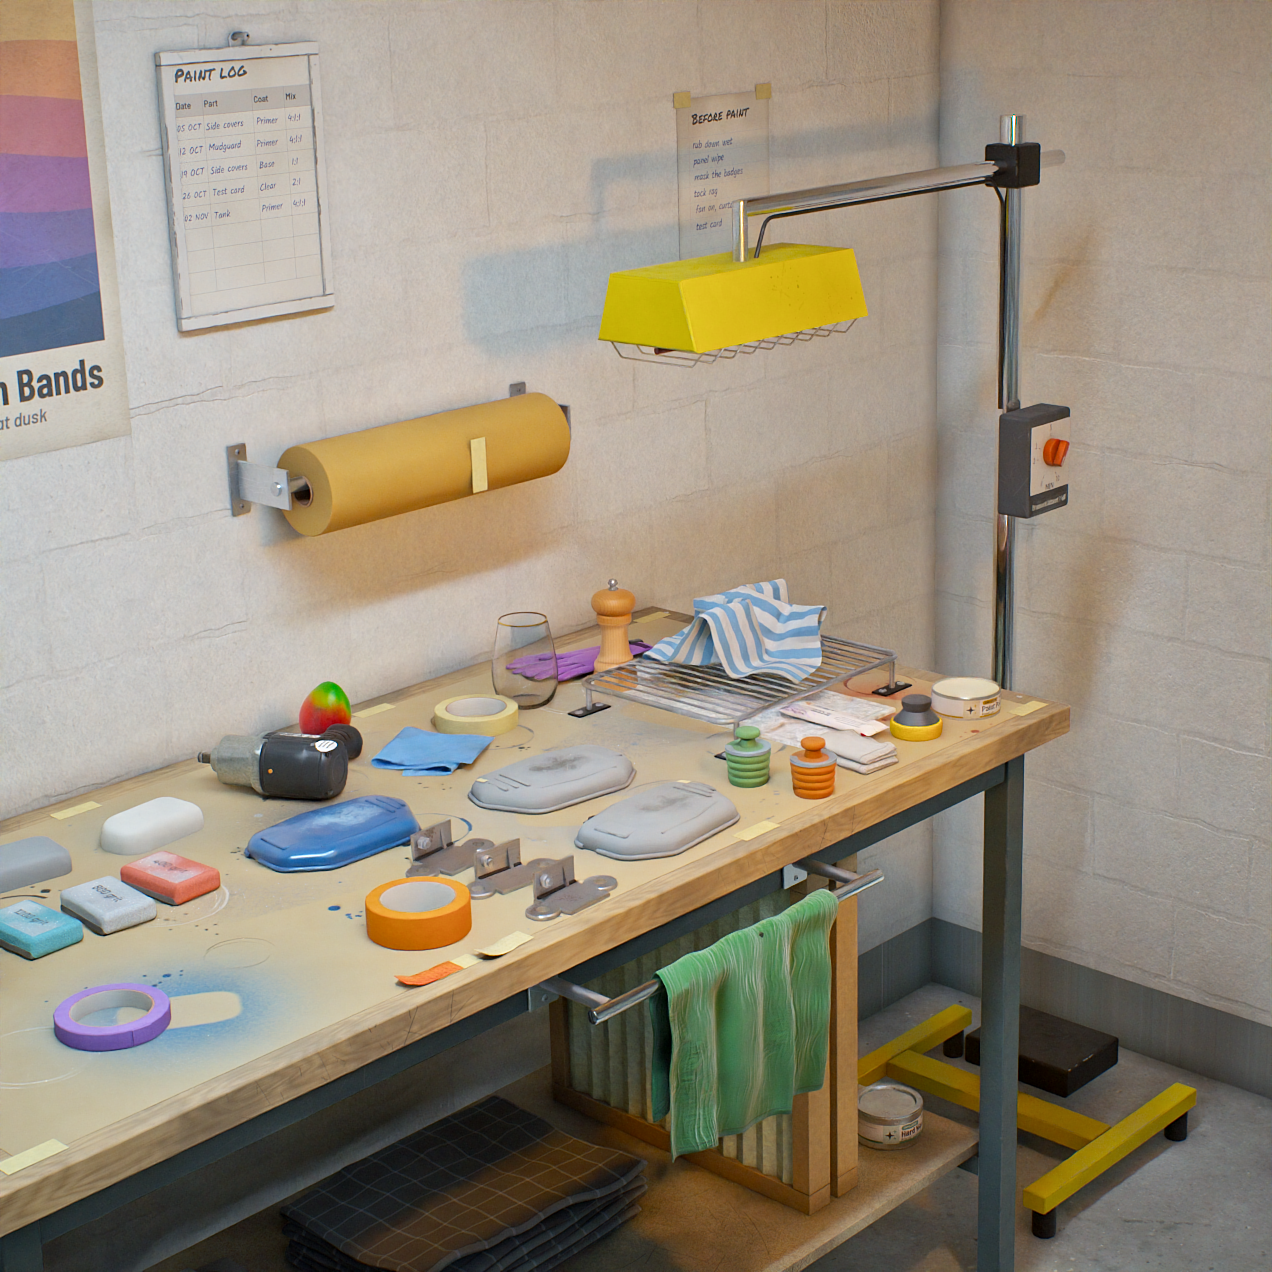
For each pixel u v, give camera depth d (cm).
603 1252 298.4
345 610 307.4
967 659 405.4
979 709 295.7
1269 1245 339.9
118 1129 200.6
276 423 293.4
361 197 297.0
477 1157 305.9
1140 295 364.7
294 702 303.7
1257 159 345.5
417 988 225.7
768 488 368.0
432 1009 224.0
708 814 261.5
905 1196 311.3
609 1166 302.2
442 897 241.5
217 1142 214.1
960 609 404.0
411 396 309.2
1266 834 370.9
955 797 294.9
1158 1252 339.0
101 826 270.0
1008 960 310.5
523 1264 288.8
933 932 425.3
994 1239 322.6
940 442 398.8
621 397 339.3
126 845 260.8
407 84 299.3
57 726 277.2
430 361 310.6
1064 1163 348.7
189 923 242.4
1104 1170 351.4
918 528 399.9
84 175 266.4
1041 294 377.6
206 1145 213.2
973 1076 375.8
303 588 301.4
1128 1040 399.6
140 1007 223.0
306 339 294.5
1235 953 380.2
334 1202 296.2
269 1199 316.0
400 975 228.6
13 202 260.4
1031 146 326.3
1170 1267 335.2
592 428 335.9
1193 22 347.7
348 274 297.7
